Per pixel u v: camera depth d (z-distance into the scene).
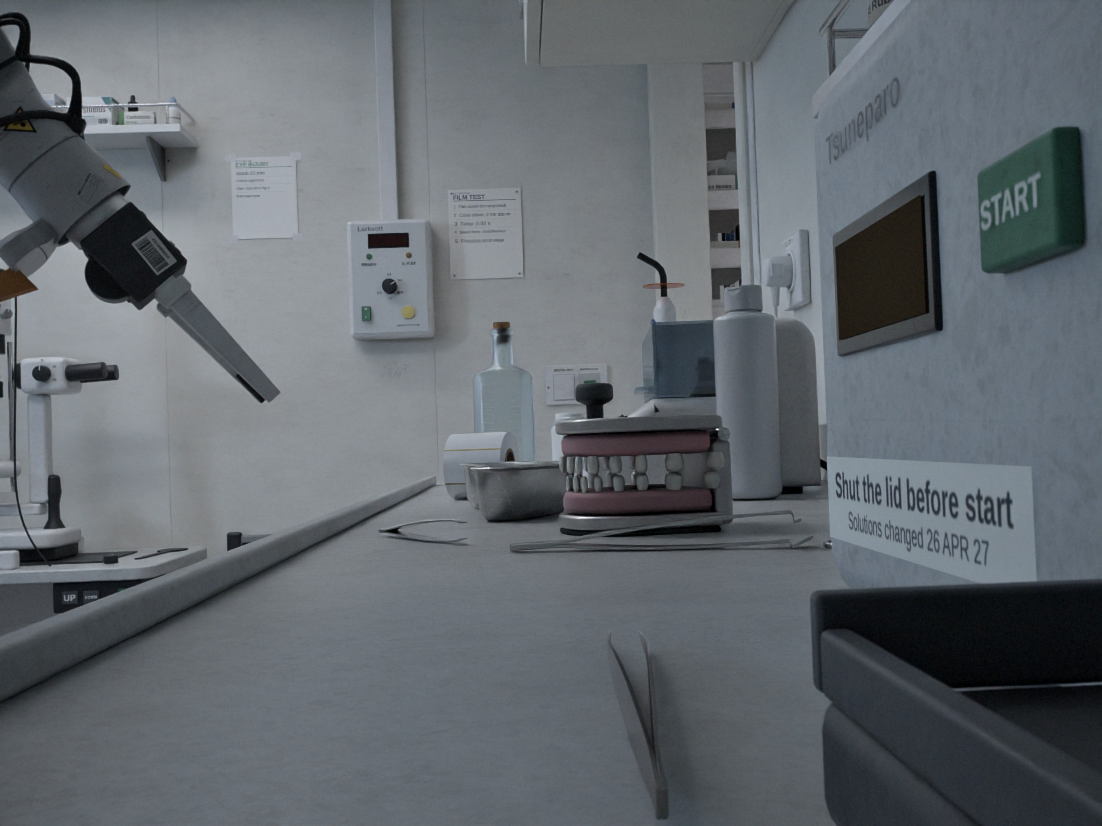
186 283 0.844
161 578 0.361
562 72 2.564
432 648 0.284
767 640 0.279
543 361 2.546
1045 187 0.164
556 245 2.553
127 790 0.173
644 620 0.316
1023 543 0.183
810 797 0.158
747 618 0.313
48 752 0.197
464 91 2.556
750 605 0.336
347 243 2.489
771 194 1.406
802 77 1.238
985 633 0.128
